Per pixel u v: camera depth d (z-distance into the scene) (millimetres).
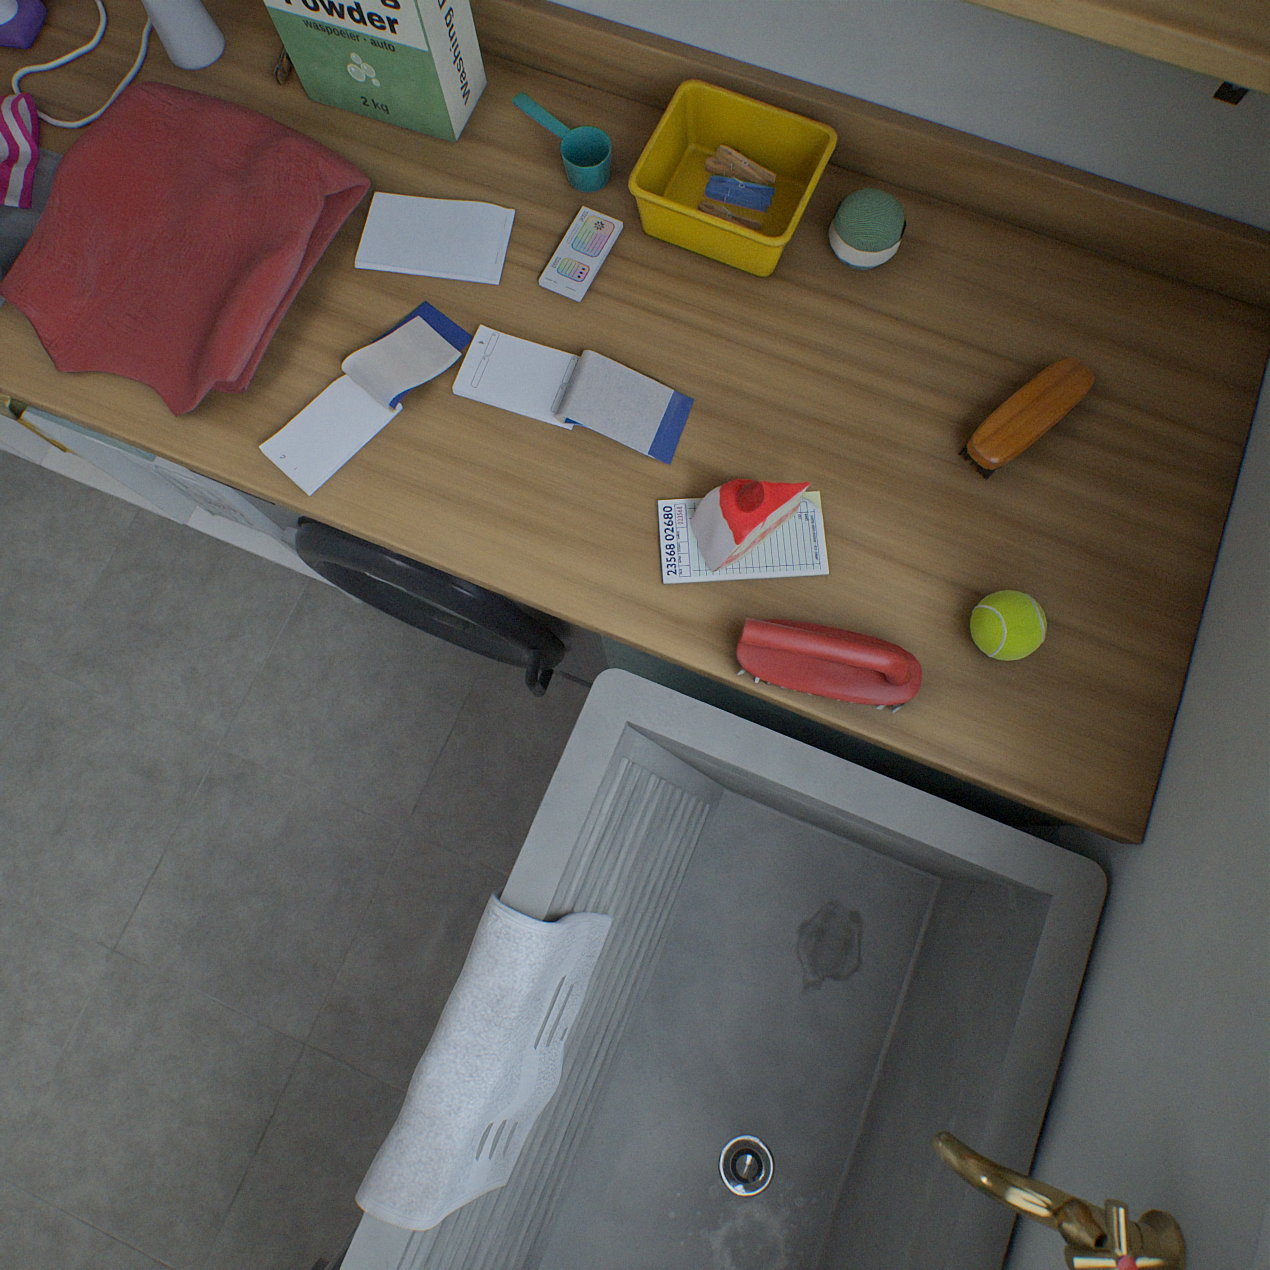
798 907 1038
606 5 876
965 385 854
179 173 888
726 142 903
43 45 981
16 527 1800
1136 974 683
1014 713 772
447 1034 723
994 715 772
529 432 848
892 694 738
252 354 838
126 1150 1504
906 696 738
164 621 1744
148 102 882
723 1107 985
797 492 756
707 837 1060
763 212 903
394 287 892
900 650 747
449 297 888
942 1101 804
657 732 793
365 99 920
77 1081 1533
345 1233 1467
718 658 789
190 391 849
